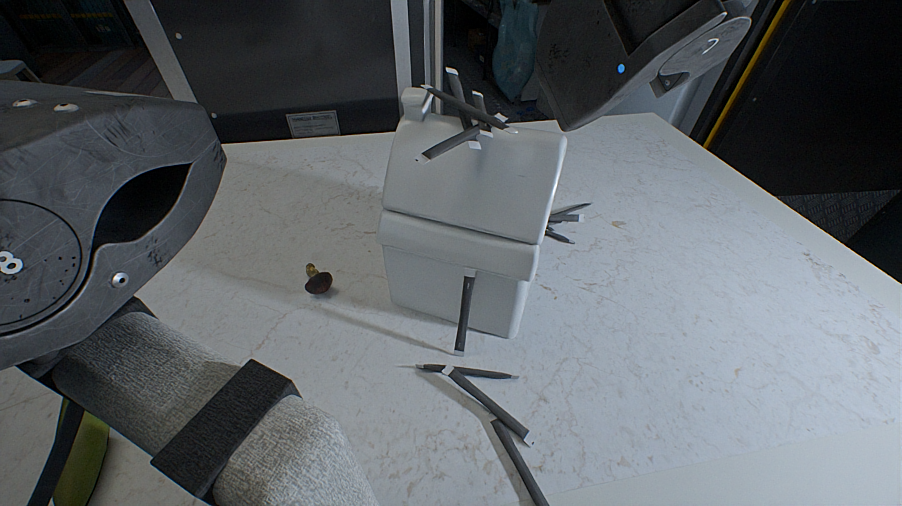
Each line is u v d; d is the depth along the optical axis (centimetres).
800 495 32.1
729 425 36.1
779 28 91.8
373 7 73.0
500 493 31.8
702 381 39.4
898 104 107.1
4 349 11.0
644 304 46.8
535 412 36.8
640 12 19.6
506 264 35.2
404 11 74.6
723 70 101.8
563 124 28.1
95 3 357.5
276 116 82.6
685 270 51.2
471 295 37.7
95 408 13.8
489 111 279.6
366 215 59.5
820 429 36.0
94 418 33.2
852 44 93.8
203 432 12.6
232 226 57.2
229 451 12.1
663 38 18.8
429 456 33.8
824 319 45.4
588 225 58.1
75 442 31.5
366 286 48.6
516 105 287.1
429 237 37.0
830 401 38.0
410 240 37.7
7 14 349.1
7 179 10.4
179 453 12.1
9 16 350.8
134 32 374.5
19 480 32.4
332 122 86.2
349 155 73.4
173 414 13.1
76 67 338.5
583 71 23.7
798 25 89.2
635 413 36.8
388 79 82.8
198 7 66.9
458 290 40.1
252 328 43.7
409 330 43.7
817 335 43.7
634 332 43.7
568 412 36.8
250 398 13.4
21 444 34.5
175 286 48.3
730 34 20.1
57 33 358.7
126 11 376.7
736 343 42.8
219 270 50.5
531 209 33.6
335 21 73.1
